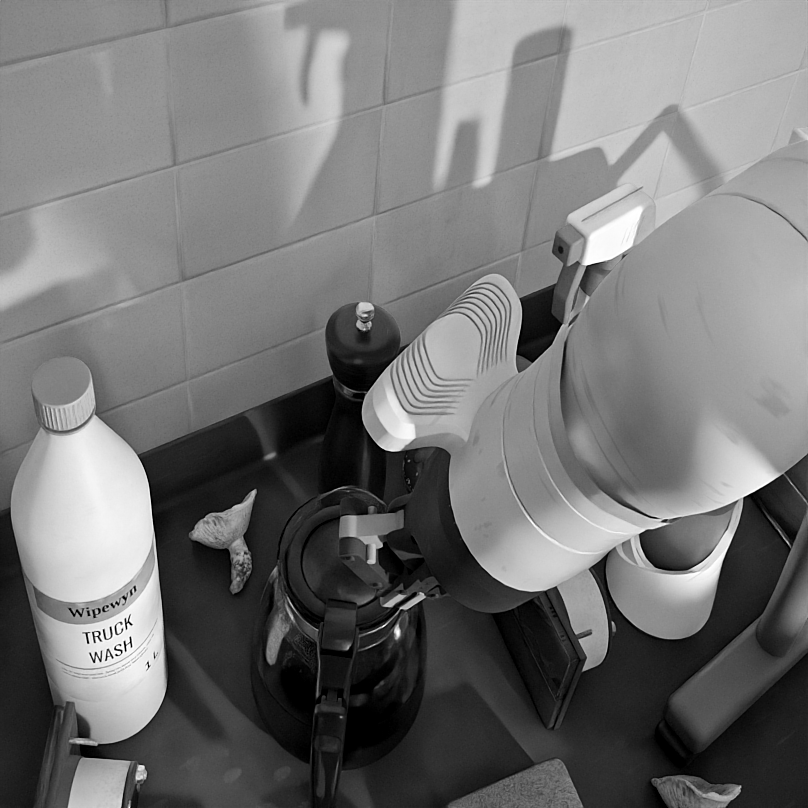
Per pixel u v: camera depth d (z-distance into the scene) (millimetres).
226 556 822
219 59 872
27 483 589
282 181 983
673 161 1312
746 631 788
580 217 678
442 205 1125
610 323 305
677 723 743
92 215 891
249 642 778
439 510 456
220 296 1024
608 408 323
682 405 282
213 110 897
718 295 270
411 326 1213
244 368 1100
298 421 880
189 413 1095
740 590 854
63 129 830
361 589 660
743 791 747
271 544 833
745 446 278
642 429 306
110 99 838
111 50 815
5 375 936
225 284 1018
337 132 986
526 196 1194
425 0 954
